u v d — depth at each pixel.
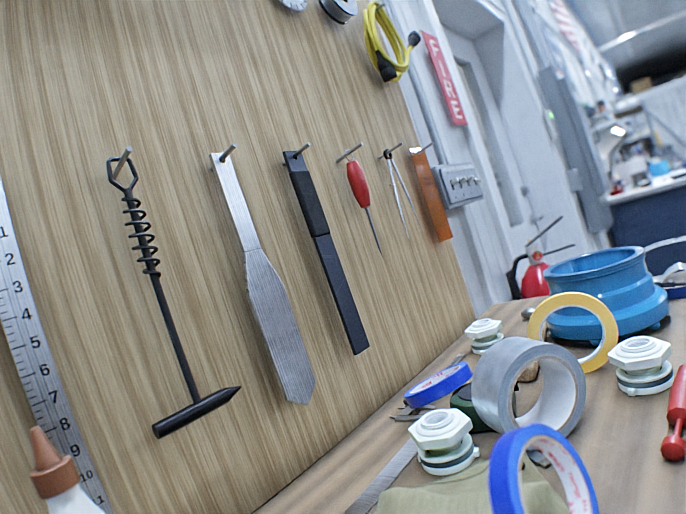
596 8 5.791
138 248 0.368
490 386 0.375
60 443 0.295
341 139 0.685
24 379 0.287
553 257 2.102
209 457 0.403
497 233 1.220
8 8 0.338
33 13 0.358
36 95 0.353
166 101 0.459
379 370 0.623
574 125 2.165
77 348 0.339
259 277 0.465
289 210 0.562
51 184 0.351
